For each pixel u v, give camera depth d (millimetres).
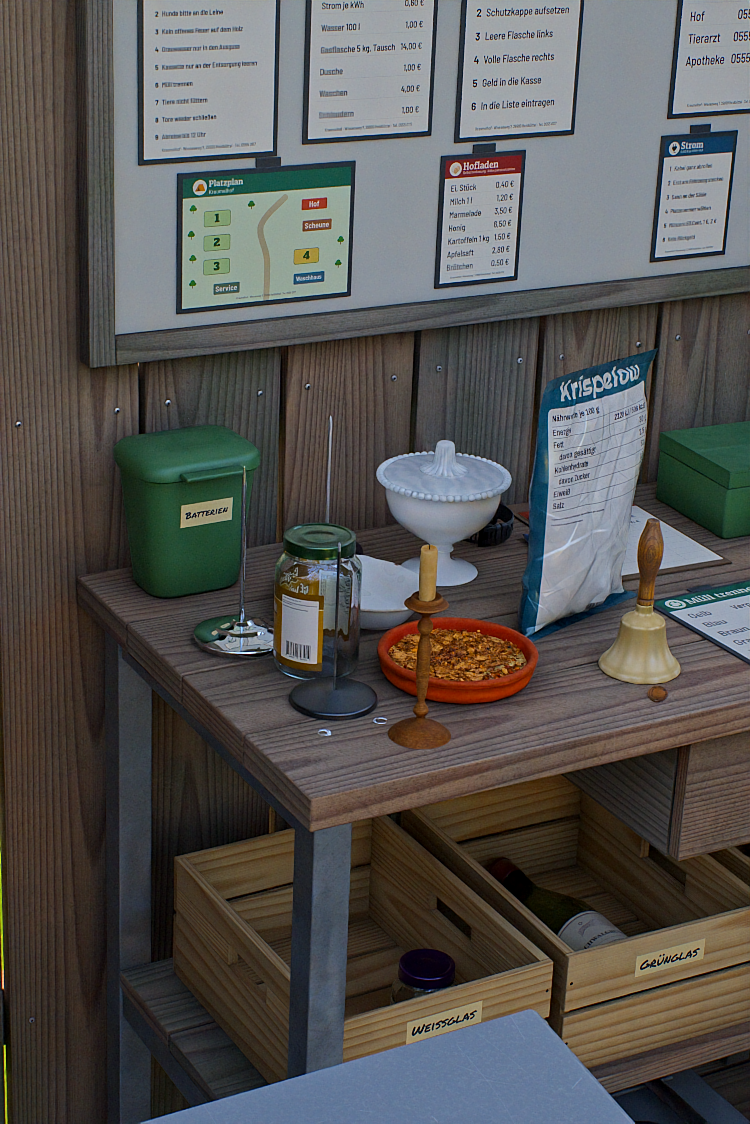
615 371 2244
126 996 2500
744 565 2472
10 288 2249
